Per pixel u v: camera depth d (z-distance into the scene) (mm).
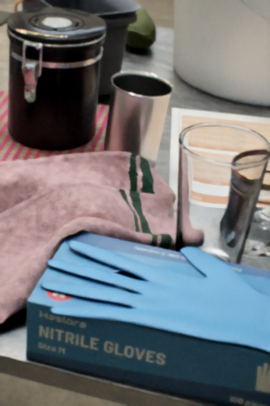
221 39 1282
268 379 722
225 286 785
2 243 898
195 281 790
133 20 1236
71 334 752
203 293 775
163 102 1046
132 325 731
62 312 730
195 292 776
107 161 993
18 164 993
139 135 1057
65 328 751
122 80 1086
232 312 751
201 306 755
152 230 958
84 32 1074
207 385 741
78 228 841
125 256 819
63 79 1078
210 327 726
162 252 830
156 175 1011
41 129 1111
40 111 1099
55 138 1117
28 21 1094
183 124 1239
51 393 2079
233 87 1314
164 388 755
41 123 1107
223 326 731
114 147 1074
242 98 1319
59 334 756
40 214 905
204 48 1311
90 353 757
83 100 1108
